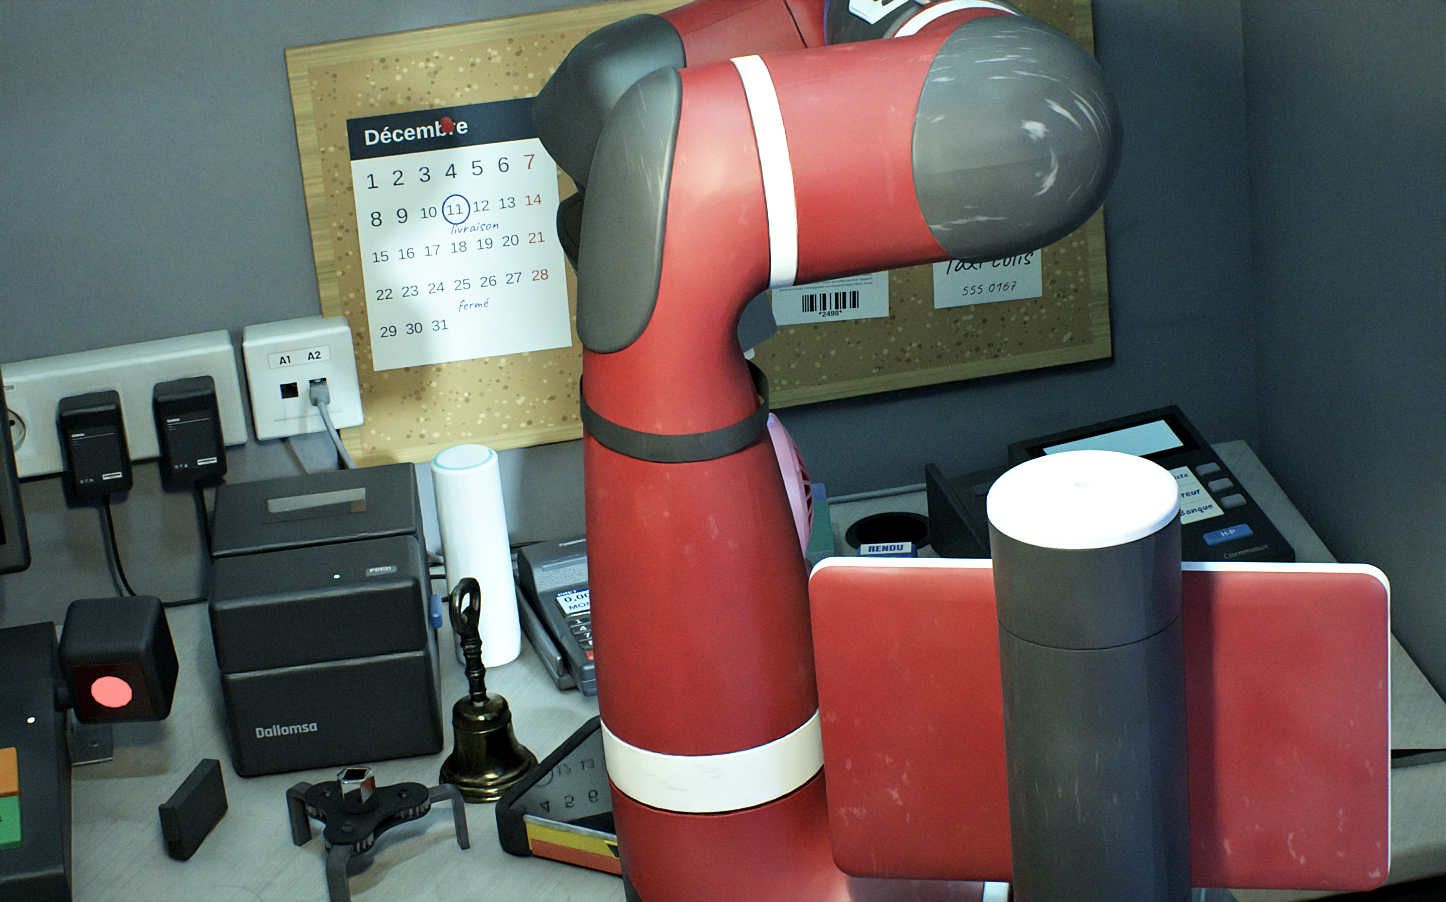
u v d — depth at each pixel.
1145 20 2.594
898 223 1.492
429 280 2.565
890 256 1.509
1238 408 2.737
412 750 2.360
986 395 2.695
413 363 2.589
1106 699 1.453
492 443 2.627
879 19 1.681
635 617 1.563
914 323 2.646
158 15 2.464
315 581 2.318
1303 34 2.455
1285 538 2.552
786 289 2.616
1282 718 1.498
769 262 1.494
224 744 2.412
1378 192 2.344
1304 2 2.440
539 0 2.508
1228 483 2.527
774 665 1.577
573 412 2.628
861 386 2.660
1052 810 1.483
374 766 2.365
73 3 2.449
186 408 2.509
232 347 2.534
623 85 1.866
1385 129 2.307
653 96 1.488
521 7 2.508
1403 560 2.416
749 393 1.542
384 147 2.518
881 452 2.700
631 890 1.649
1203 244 2.676
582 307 1.528
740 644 1.563
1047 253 2.642
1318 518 2.612
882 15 1.683
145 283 2.543
